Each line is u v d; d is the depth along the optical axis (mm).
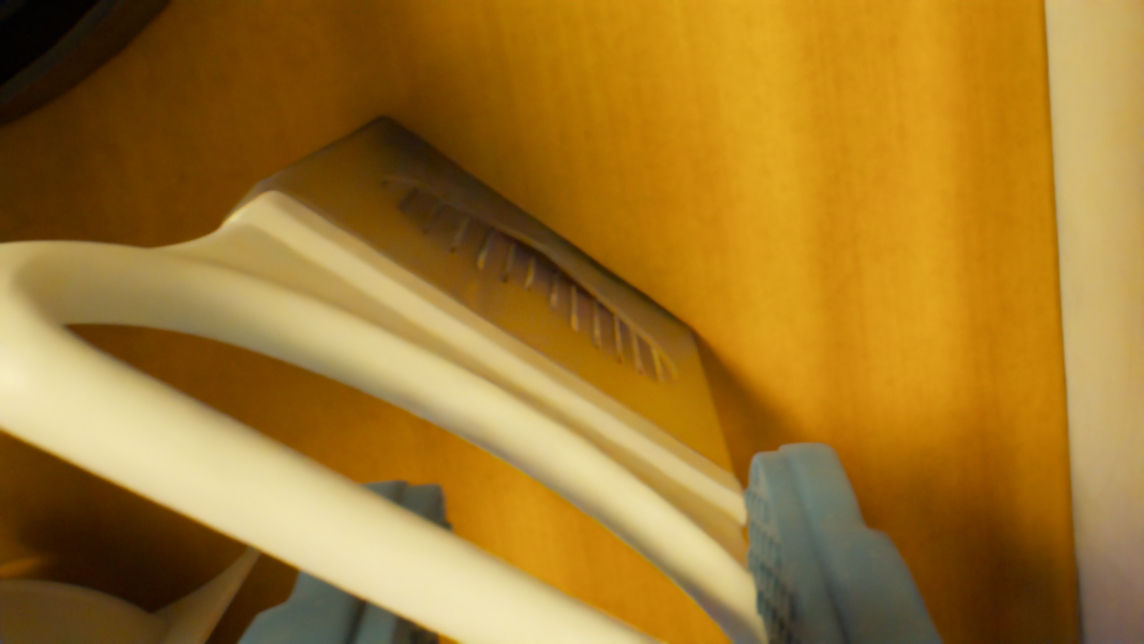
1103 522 266
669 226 220
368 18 191
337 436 203
